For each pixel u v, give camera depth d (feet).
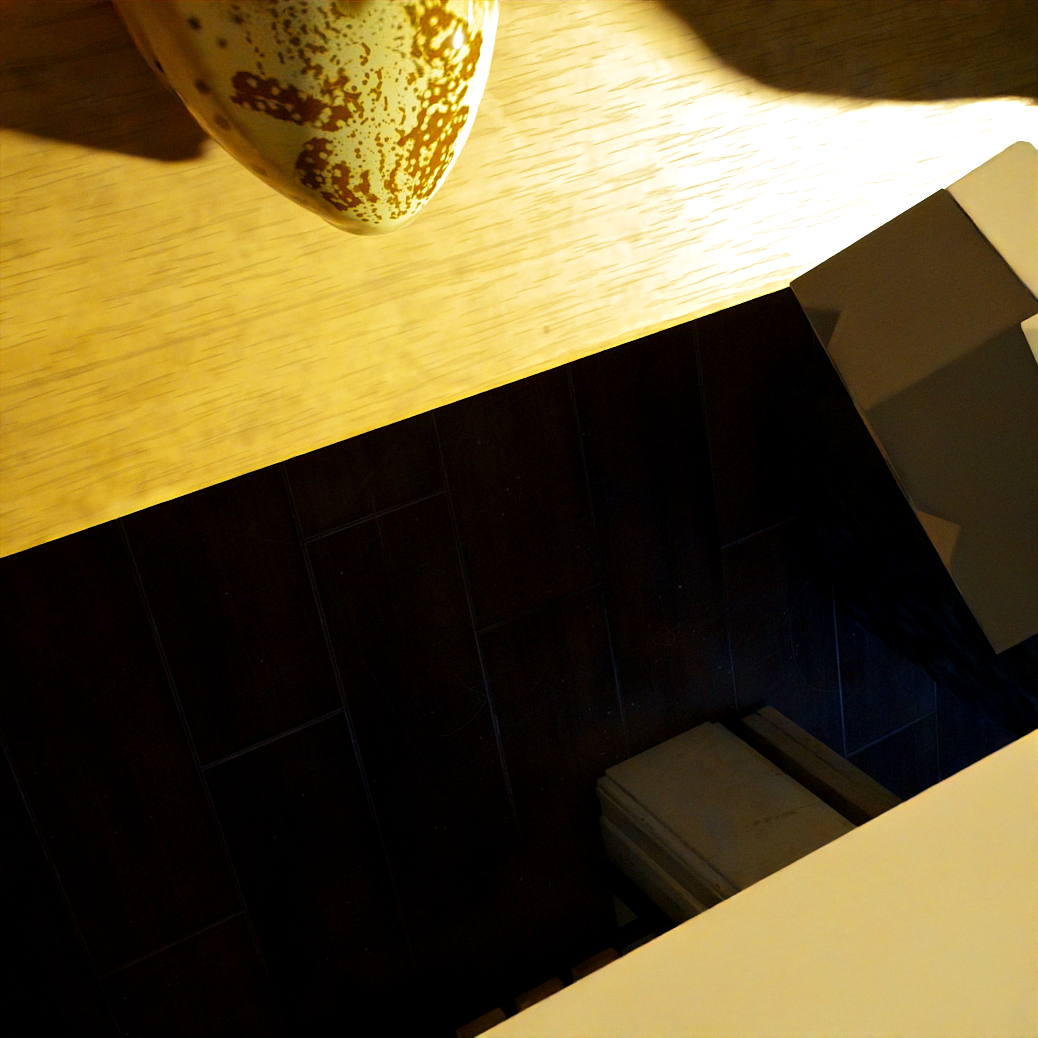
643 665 5.210
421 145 0.755
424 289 0.903
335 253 0.866
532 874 5.275
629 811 5.135
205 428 0.862
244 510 4.241
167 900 4.545
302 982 4.915
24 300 0.787
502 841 5.152
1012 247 0.268
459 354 0.930
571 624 4.985
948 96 1.061
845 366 0.268
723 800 5.095
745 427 5.082
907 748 6.096
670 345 4.806
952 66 1.054
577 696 5.104
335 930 4.912
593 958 4.983
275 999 4.882
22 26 0.742
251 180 0.827
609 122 0.929
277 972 4.849
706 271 1.005
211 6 0.685
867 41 1.009
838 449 4.756
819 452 4.827
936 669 5.183
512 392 4.562
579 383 4.676
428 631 4.701
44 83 0.756
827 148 1.022
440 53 0.731
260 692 4.466
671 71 0.939
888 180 1.059
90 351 0.813
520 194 0.914
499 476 4.641
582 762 5.217
